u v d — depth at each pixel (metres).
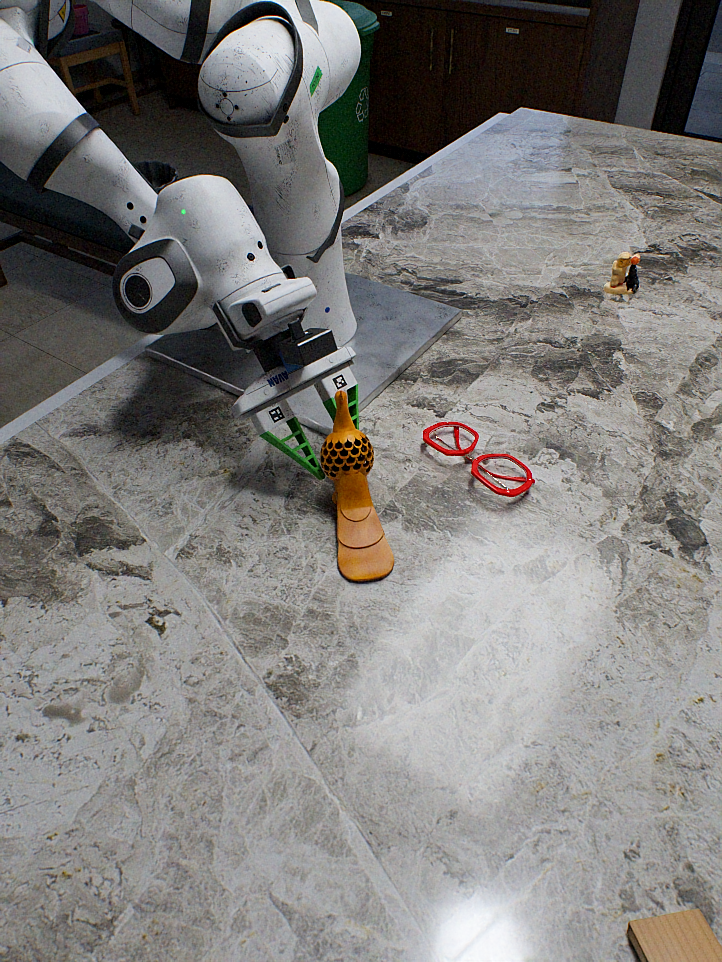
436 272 1.173
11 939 0.507
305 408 0.904
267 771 0.589
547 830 0.550
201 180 0.724
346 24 0.820
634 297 1.103
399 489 0.818
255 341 0.746
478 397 0.935
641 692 0.631
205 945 0.501
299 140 0.781
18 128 0.745
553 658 0.657
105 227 2.277
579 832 0.549
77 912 0.518
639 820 0.554
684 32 3.149
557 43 2.977
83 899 0.524
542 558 0.741
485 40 3.141
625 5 3.034
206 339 1.022
